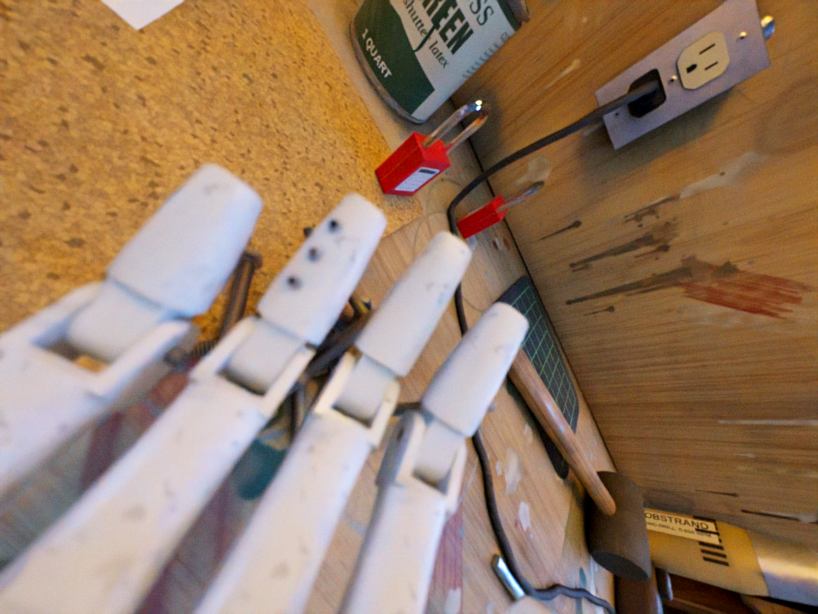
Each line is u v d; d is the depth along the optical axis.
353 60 0.244
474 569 0.192
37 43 0.098
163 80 0.125
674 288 0.351
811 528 0.390
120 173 0.106
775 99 0.252
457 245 0.060
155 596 0.088
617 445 0.492
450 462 0.058
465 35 0.217
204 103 0.136
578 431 0.421
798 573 0.297
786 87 0.246
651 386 0.418
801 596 0.295
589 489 0.321
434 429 0.058
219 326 0.116
